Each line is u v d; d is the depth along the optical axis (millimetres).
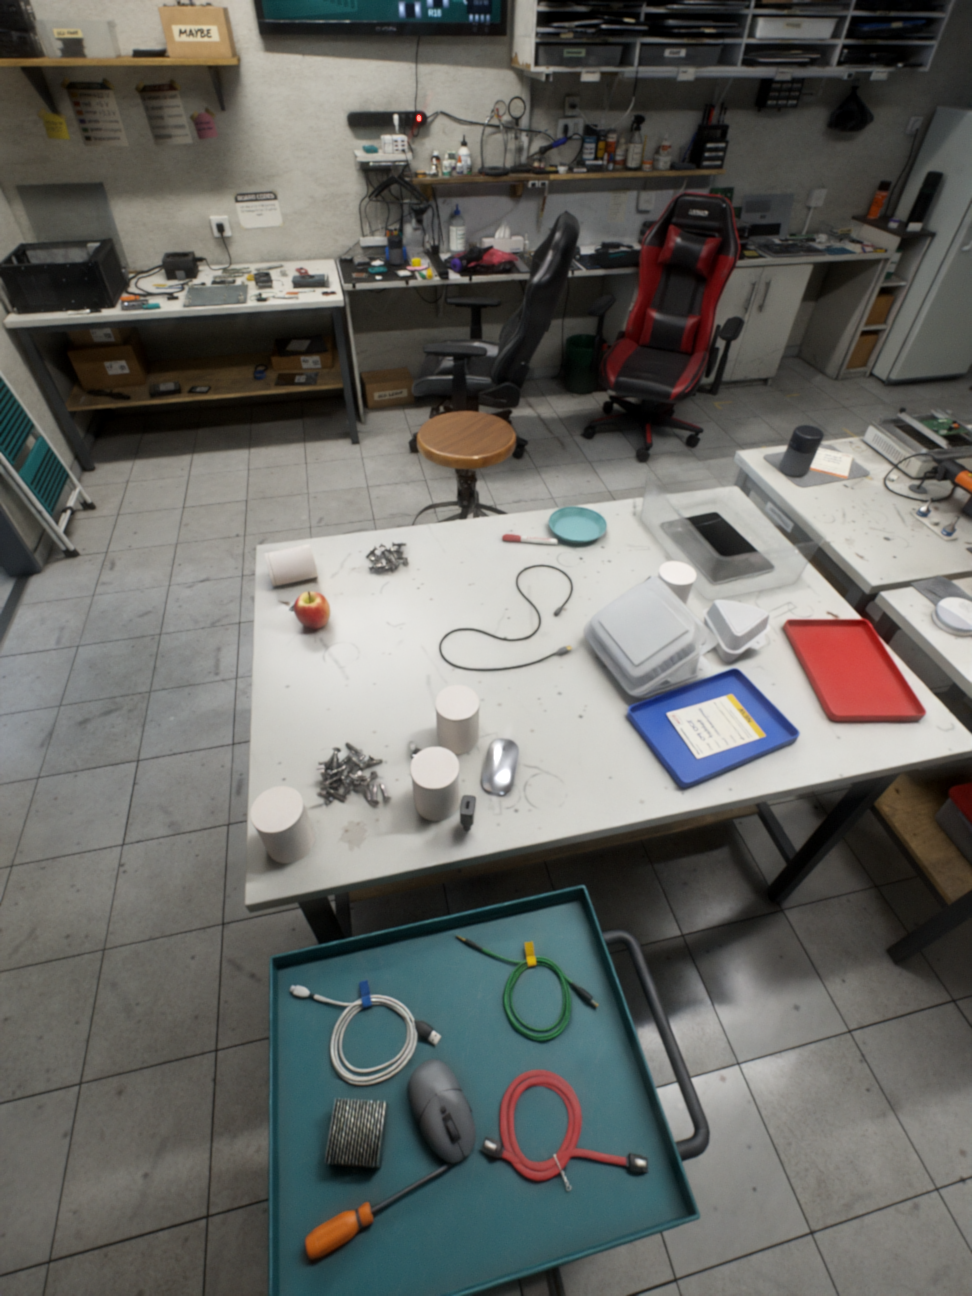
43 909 1695
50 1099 1402
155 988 1563
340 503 3075
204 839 1841
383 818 1018
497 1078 787
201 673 2294
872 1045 1492
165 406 3720
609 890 1748
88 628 2451
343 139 3041
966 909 1380
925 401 3941
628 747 1120
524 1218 696
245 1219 1268
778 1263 1230
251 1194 1295
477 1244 681
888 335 3992
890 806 1583
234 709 2182
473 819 957
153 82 2756
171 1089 1418
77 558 2755
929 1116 1397
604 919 1692
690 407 3846
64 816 1888
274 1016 818
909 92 3436
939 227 3556
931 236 3573
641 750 1116
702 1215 1279
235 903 1712
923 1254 1241
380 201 3141
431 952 891
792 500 1721
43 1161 1327
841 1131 1377
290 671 1239
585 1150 734
